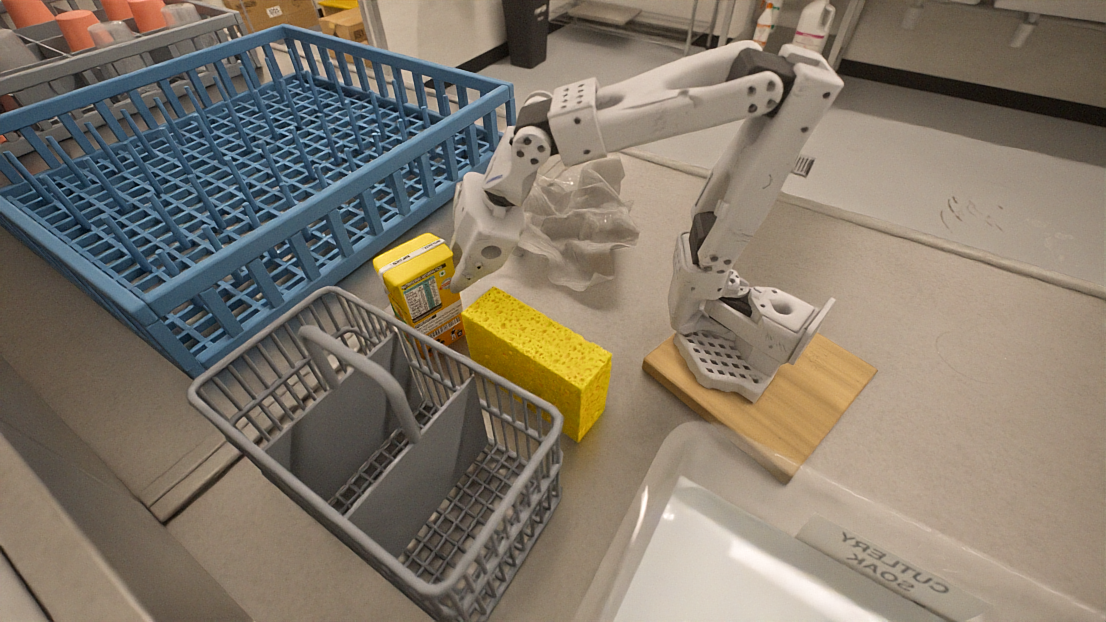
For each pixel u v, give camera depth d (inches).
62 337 18.60
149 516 13.24
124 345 18.32
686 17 138.19
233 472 14.81
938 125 106.54
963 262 21.45
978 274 20.90
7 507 8.31
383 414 14.61
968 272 20.99
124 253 21.41
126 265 21.10
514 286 20.48
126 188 25.34
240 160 26.77
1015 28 104.02
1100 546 13.23
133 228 22.54
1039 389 16.79
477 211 13.49
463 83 27.06
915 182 90.55
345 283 20.65
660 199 24.93
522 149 11.69
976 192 88.19
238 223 23.64
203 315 19.38
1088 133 103.90
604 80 124.23
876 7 114.38
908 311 19.40
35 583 7.49
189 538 13.48
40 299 20.05
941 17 109.33
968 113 110.64
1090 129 105.18
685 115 10.84
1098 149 99.09
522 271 21.14
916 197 87.12
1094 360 17.65
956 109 112.09
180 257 21.04
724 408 15.57
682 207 24.43
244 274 20.27
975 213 83.68
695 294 14.77
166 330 15.30
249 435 15.43
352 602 12.39
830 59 104.06
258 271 17.24
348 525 9.62
